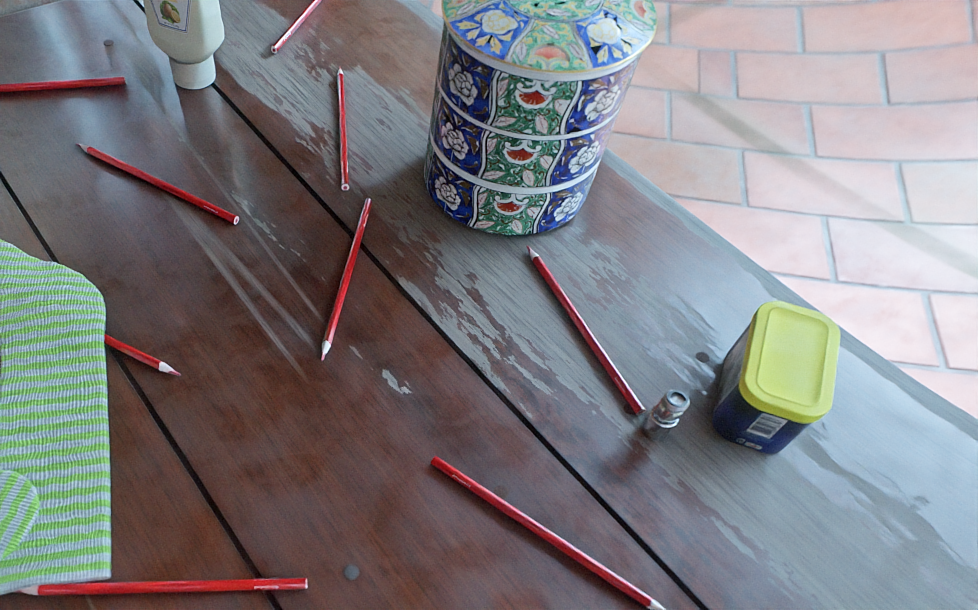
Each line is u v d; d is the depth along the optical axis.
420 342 0.531
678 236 0.592
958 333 1.583
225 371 0.514
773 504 0.467
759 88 2.031
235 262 0.569
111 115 0.658
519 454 0.483
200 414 0.494
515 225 0.574
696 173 1.848
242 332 0.532
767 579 0.440
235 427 0.489
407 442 0.486
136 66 0.697
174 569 0.435
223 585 0.423
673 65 2.085
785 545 0.452
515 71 0.472
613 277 0.567
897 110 1.967
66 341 0.512
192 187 0.611
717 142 1.913
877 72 2.049
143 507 0.456
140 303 0.544
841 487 0.474
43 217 0.589
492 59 0.472
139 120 0.655
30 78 0.683
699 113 1.975
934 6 2.166
